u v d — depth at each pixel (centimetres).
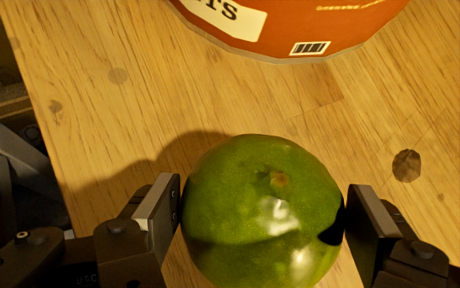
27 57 21.6
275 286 12.4
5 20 22.1
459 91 24.7
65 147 20.4
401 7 22.8
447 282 9.6
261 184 11.7
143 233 11.1
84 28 22.6
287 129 22.4
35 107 20.9
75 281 10.0
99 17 22.9
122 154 20.7
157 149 21.1
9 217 26.7
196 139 21.5
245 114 22.4
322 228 12.1
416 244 9.9
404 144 23.1
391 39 25.2
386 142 23.0
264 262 11.8
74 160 20.3
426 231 21.8
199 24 22.4
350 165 22.3
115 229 10.2
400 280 8.0
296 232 11.7
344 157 22.4
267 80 23.2
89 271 10.0
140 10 23.4
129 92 21.8
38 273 9.2
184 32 23.4
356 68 24.3
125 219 10.9
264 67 23.4
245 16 19.7
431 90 24.5
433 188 22.6
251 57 23.4
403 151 23.0
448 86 24.7
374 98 23.8
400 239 10.6
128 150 20.8
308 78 23.6
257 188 11.8
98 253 9.4
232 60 23.3
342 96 23.6
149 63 22.5
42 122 20.7
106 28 22.8
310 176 12.6
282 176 11.6
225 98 22.5
